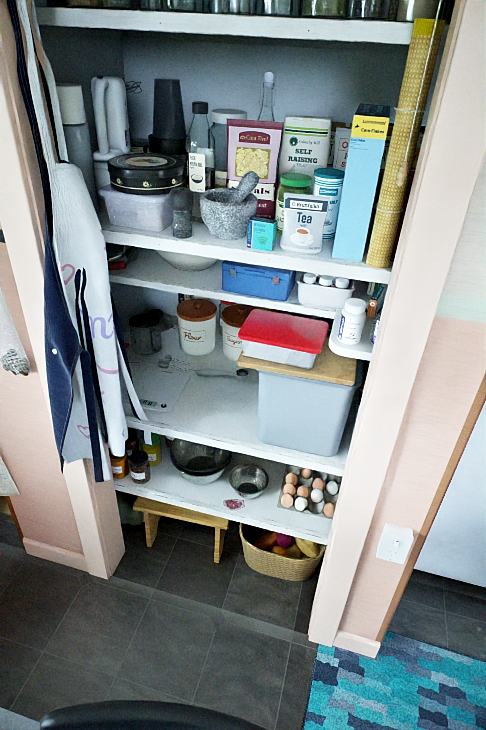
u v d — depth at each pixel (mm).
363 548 1341
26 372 1257
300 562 1731
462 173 755
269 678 1556
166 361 1756
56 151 1007
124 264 1440
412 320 911
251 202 1082
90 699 1488
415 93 843
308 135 1258
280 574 1815
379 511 1244
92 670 1555
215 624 1690
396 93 1409
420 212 803
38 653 1590
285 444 1418
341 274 1056
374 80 1406
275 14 1260
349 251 1055
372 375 1023
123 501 1950
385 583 1400
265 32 899
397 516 1236
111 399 1293
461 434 1045
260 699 1506
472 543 1675
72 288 1150
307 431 1364
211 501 1669
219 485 1728
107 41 1458
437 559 1768
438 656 1626
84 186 1042
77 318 1200
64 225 1055
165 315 2000
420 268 854
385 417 1052
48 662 1569
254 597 1775
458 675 1580
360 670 1581
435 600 1794
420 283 868
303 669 1582
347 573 1391
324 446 1382
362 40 866
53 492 1613
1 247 1105
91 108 1444
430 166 761
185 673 1558
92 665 1567
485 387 968
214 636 1656
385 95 1419
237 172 1169
